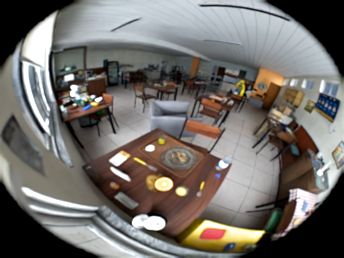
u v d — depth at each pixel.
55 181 0.173
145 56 6.162
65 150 0.527
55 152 0.456
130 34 1.969
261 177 1.211
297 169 0.746
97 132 1.884
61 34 0.611
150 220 0.199
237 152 1.780
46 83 0.924
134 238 0.150
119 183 0.523
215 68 7.601
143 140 0.907
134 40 2.251
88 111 1.254
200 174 0.650
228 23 0.827
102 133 1.882
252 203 0.796
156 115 1.419
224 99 2.303
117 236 0.132
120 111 2.741
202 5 0.397
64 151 0.517
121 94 4.056
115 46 3.656
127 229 0.198
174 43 3.319
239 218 0.610
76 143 1.519
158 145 0.870
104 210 0.269
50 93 1.106
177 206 0.428
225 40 1.856
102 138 1.763
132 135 1.954
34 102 0.358
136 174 0.606
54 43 0.715
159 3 0.440
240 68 5.949
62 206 0.106
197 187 0.555
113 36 1.699
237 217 0.635
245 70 5.808
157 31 1.886
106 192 0.443
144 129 2.160
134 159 0.716
